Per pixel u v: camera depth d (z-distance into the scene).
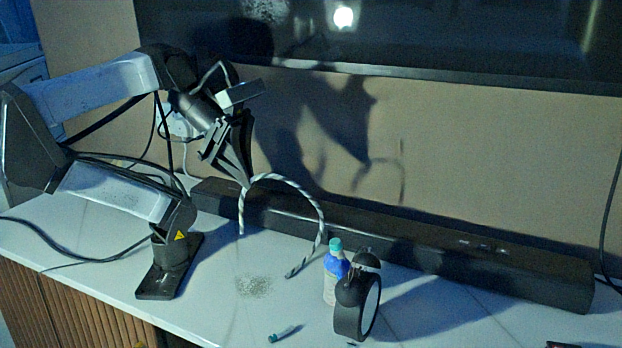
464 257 0.758
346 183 1.013
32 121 0.590
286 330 0.685
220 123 0.707
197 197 1.011
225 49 0.885
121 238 0.951
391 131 0.910
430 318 0.711
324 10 0.755
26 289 0.968
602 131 0.730
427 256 0.784
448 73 0.697
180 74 0.711
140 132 1.292
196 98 0.747
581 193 0.781
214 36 0.886
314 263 0.850
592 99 0.719
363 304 0.616
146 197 0.753
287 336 0.687
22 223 1.010
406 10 0.690
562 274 0.703
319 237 0.854
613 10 0.568
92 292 0.806
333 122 0.968
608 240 0.789
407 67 0.724
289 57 0.822
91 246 0.927
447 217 0.924
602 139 0.734
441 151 0.875
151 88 0.694
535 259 0.740
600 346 0.650
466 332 0.682
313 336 0.685
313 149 1.021
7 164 0.587
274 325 0.708
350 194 1.019
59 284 0.875
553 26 0.606
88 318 0.868
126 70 0.668
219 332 0.699
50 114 0.615
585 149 0.752
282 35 0.812
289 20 0.793
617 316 0.702
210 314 0.735
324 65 0.795
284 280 0.808
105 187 0.704
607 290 0.756
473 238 0.800
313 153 1.025
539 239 0.848
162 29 0.945
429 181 0.912
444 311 0.724
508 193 0.843
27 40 4.453
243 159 0.768
